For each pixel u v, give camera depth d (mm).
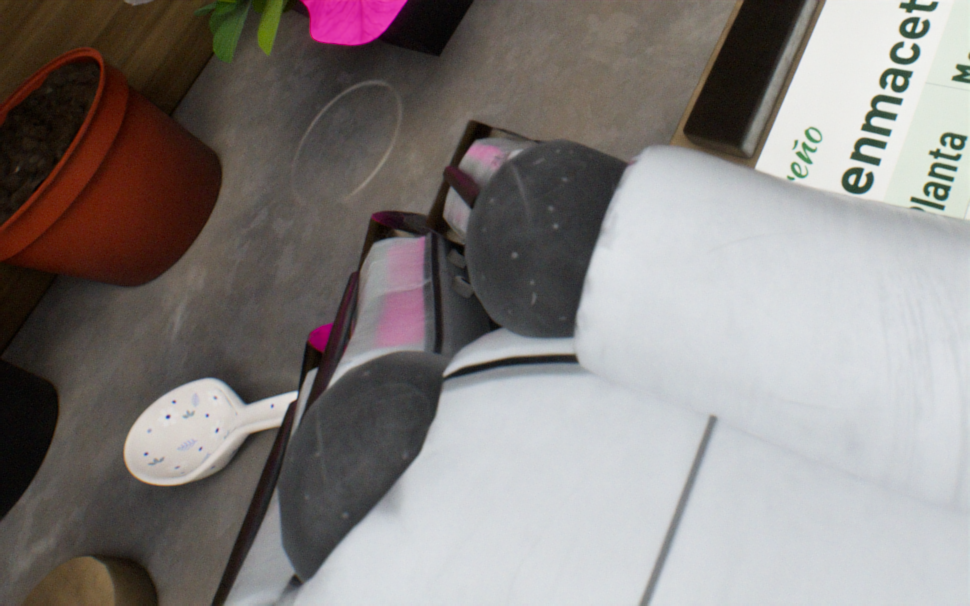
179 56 491
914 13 274
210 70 499
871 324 55
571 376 60
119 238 377
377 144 381
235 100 465
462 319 82
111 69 390
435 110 374
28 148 372
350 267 343
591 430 56
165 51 485
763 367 55
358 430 60
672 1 340
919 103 255
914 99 257
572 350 62
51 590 298
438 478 56
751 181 63
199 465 310
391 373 64
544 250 61
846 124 263
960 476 52
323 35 307
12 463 356
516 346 63
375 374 64
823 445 55
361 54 429
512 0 393
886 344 54
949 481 53
